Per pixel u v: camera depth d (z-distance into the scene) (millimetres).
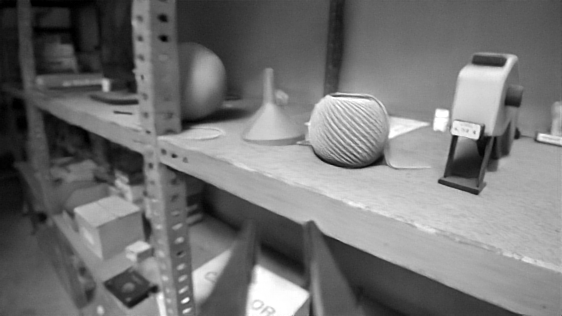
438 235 184
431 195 236
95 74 943
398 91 668
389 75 673
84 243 988
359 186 249
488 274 167
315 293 128
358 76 721
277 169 282
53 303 1495
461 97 228
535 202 226
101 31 783
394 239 204
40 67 1054
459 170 300
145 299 767
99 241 884
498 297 165
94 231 886
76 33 1837
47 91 843
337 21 700
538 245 164
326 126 279
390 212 206
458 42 566
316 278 124
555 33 452
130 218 962
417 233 193
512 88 219
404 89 658
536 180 277
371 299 804
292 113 625
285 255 990
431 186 255
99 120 514
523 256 154
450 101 603
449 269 183
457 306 680
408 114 665
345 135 272
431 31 594
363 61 704
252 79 946
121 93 760
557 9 437
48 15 2311
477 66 229
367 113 271
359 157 280
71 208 1146
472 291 175
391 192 240
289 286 655
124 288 758
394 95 676
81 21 1797
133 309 729
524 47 493
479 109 219
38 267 1763
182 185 436
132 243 986
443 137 453
